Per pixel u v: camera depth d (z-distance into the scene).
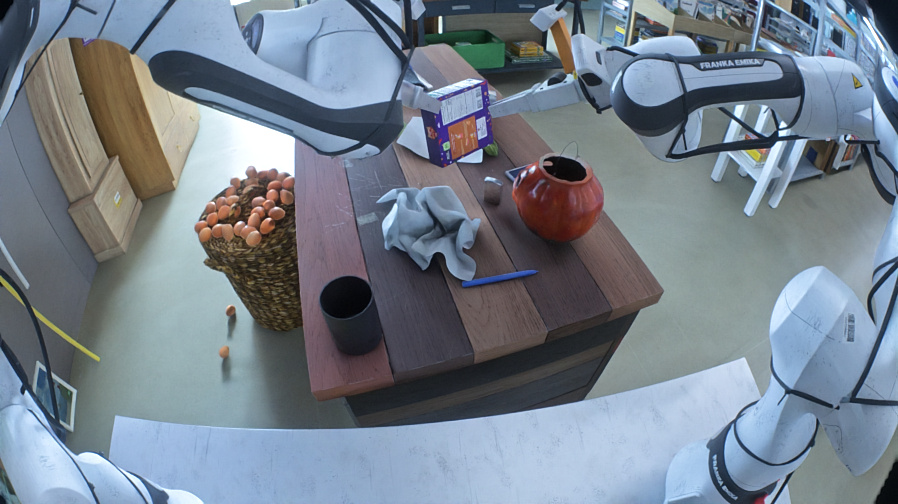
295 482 0.496
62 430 0.230
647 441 0.520
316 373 0.603
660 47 0.442
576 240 0.787
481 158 0.966
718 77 0.339
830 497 0.834
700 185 2.314
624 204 2.169
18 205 1.117
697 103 0.358
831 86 0.267
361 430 0.556
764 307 1.636
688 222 2.068
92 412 1.287
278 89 0.275
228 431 0.542
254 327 1.662
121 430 0.513
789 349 0.258
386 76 0.353
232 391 1.448
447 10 2.516
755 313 1.618
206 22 0.205
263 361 1.549
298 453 0.527
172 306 1.732
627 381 1.455
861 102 0.239
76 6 0.116
